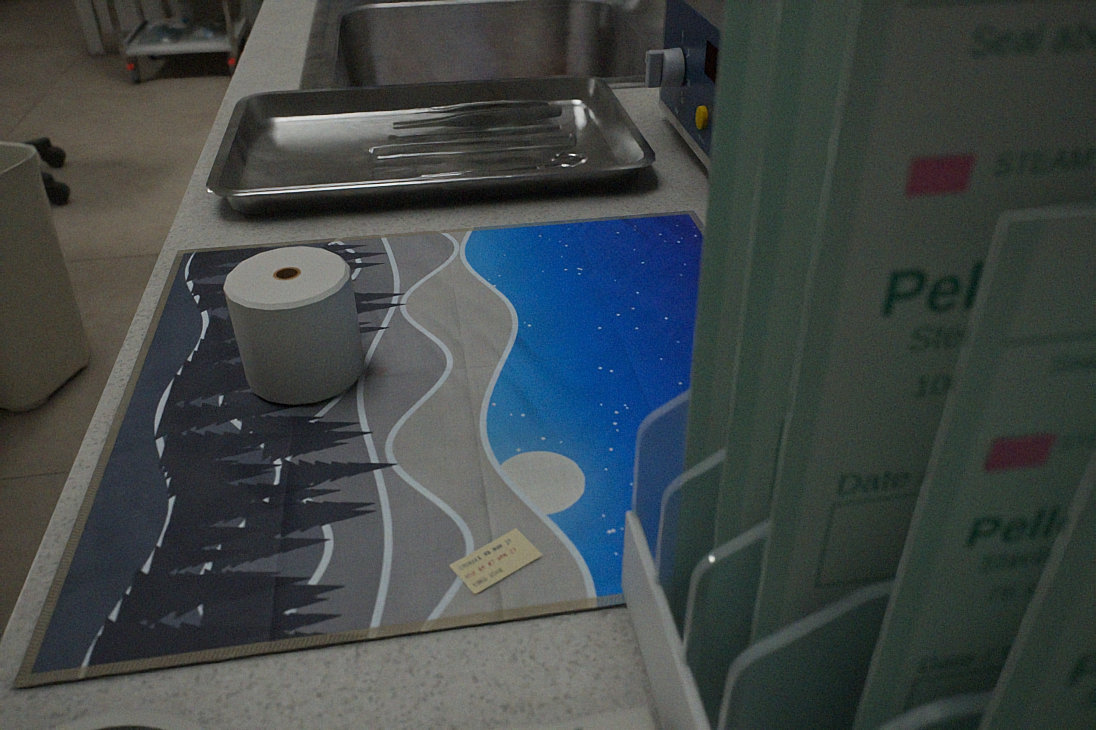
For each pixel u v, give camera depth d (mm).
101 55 3971
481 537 351
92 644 310
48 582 335
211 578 334
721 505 233
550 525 356
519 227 574
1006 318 137
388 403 422
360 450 394
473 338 468
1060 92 152
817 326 170
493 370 444
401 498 369
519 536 350
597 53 1111
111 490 373
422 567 338
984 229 164
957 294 171
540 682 299
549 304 496
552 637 314
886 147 152
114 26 3492
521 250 548
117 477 380
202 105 3424
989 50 146
